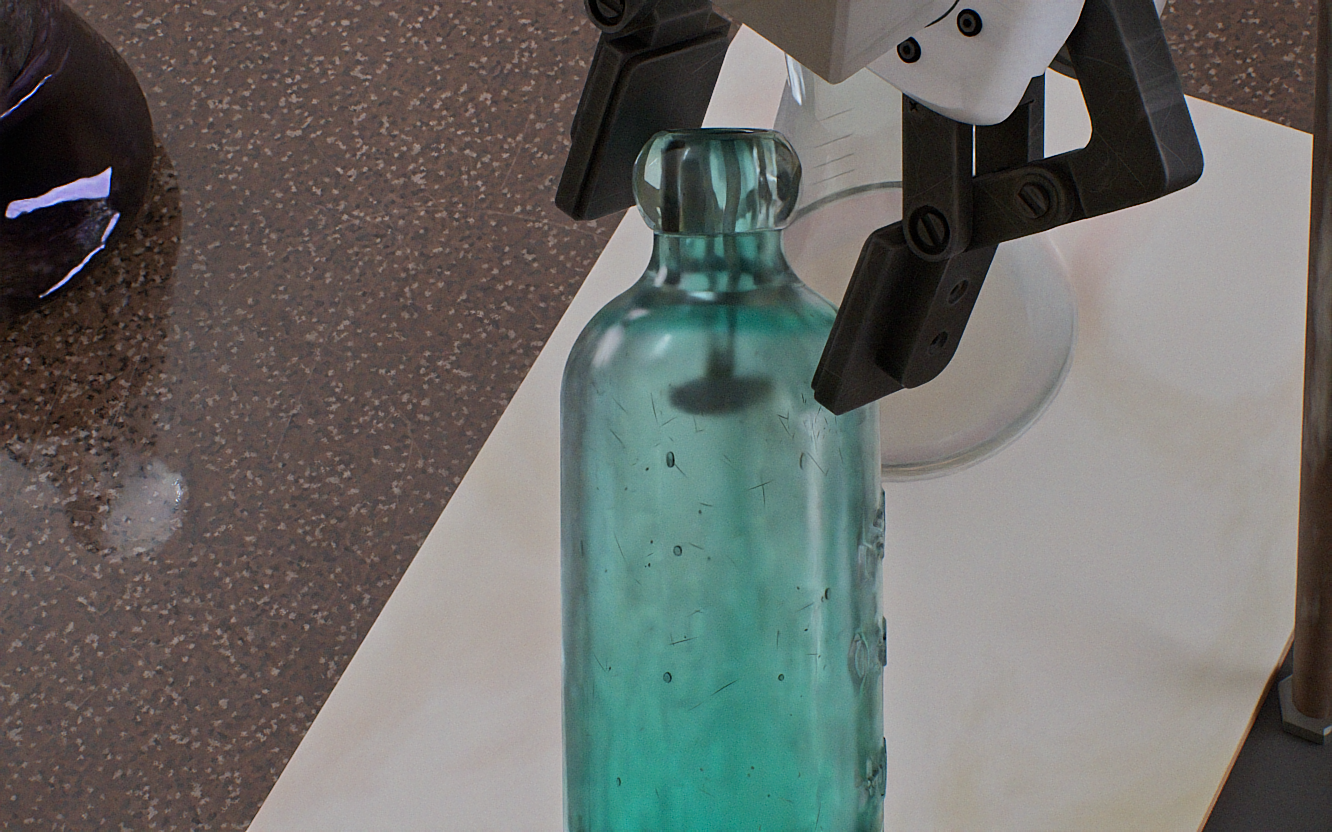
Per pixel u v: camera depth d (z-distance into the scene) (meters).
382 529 0.945
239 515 0.952
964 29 0.644
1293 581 0.872
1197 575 0.876
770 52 0.976
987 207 0.669
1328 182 0.677
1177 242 0.928
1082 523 0.887
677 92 0.726
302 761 0.878
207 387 0.975
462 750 0.874
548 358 0.932
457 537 0.906
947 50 0.649
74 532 0.956
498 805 0.865
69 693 0.930
